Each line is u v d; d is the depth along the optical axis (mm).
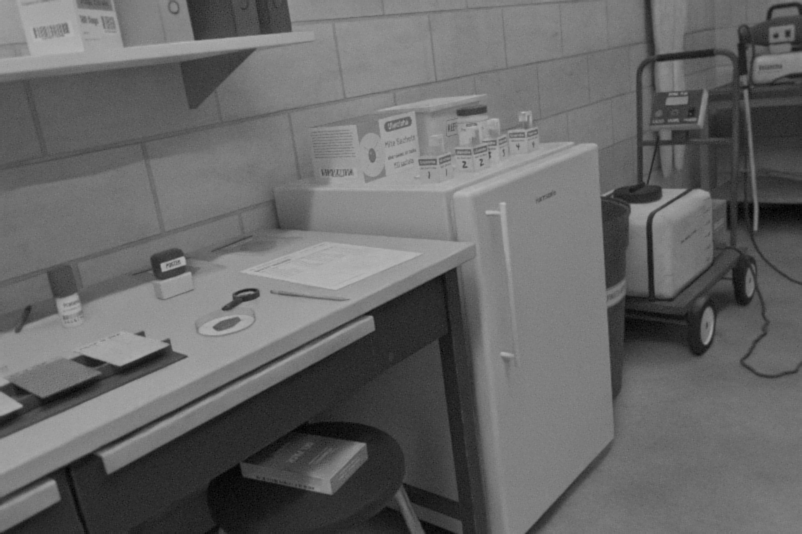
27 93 1340
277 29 1381
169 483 944
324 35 1881
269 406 1061
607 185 3213
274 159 1789
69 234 1420
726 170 4282
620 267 2166
